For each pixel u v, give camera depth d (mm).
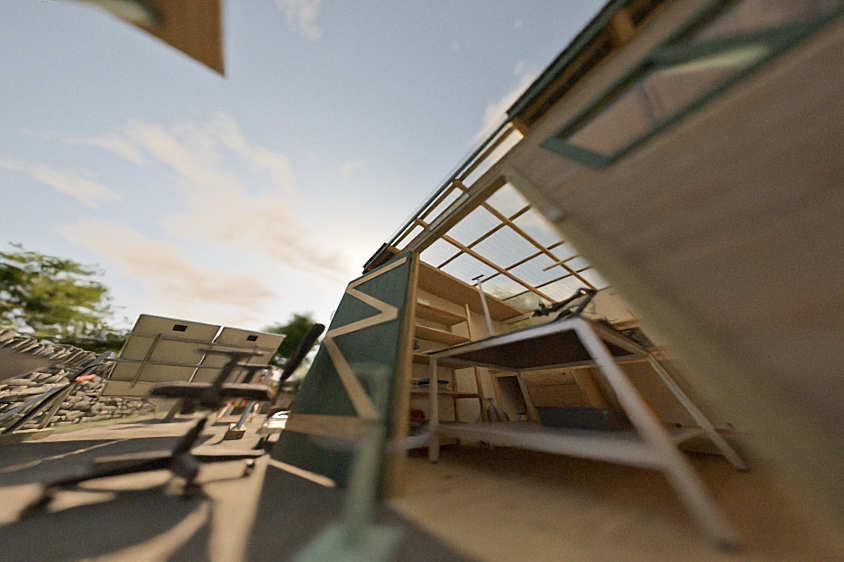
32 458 1237
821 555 471
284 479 929
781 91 446
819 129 377
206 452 960
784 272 331
